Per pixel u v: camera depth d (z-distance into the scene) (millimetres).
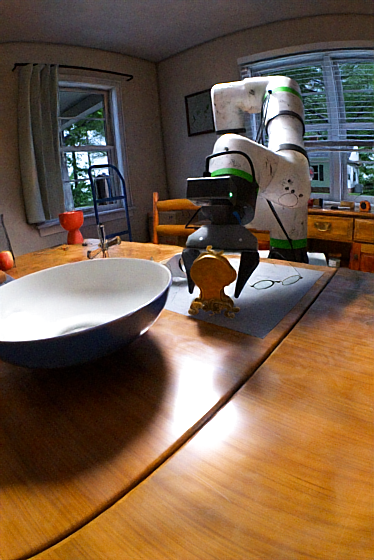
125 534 142
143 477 197
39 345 231
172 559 124
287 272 627
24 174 1763
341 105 1700
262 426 233
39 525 141
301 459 192
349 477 164
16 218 1865
